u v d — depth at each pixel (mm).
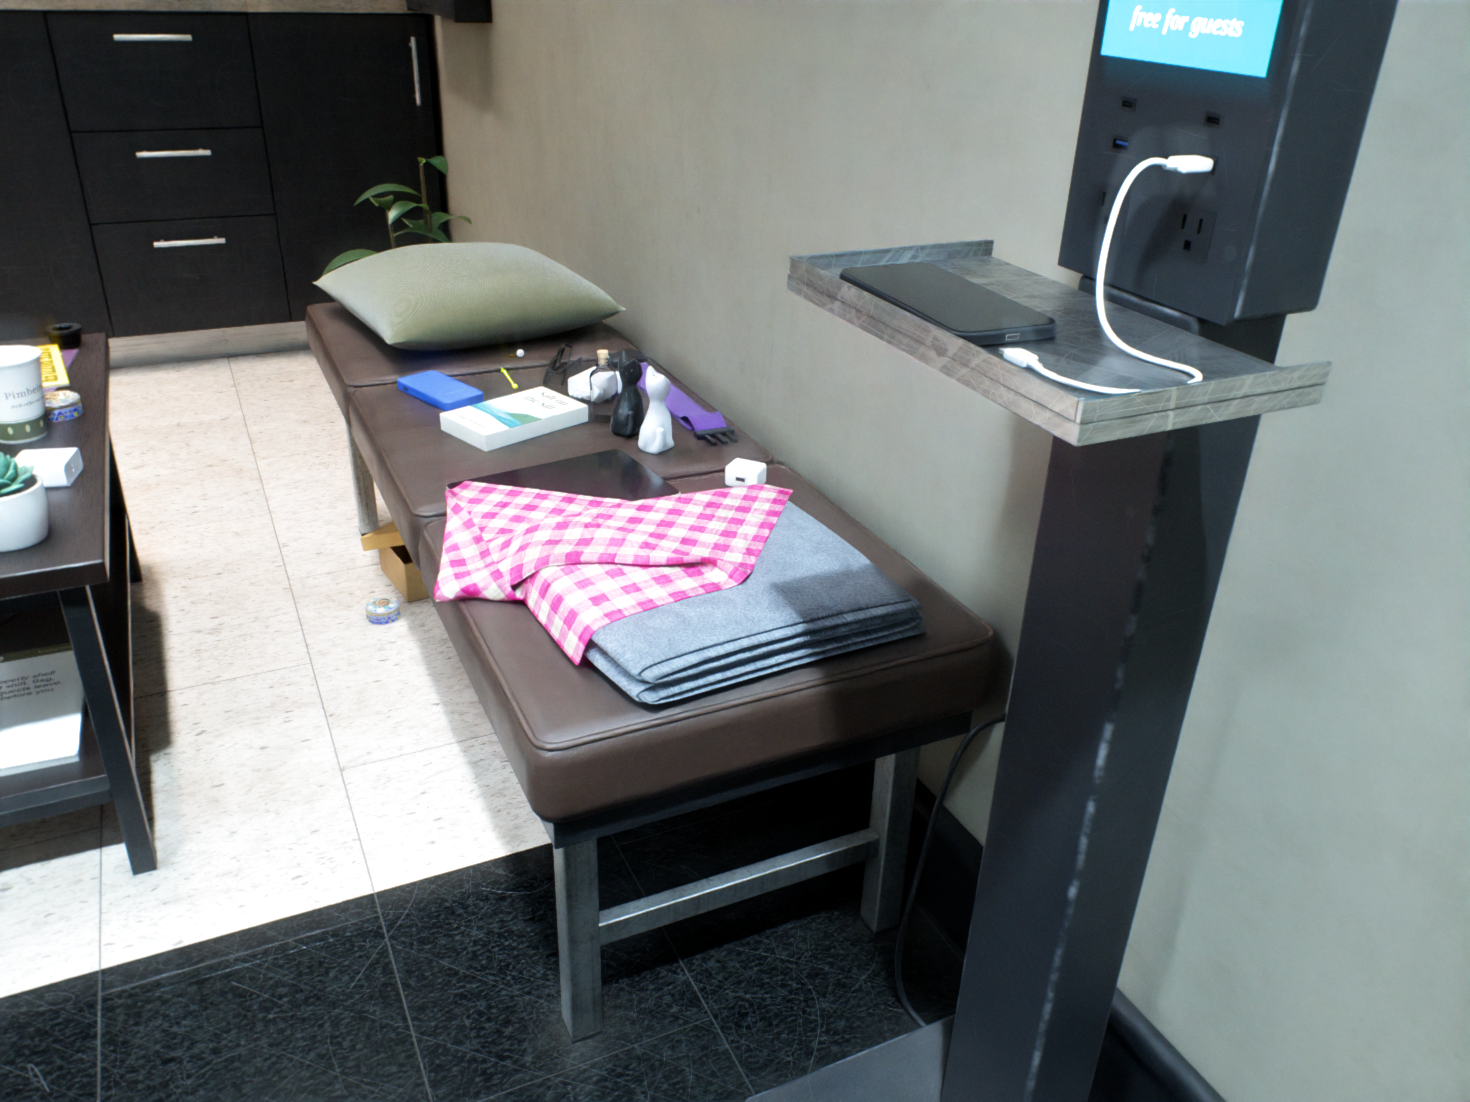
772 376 1635
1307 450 860
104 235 2960
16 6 2676
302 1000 1305
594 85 2079
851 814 1606
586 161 2186
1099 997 998
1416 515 791
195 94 2917
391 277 1942
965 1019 1091
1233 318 685
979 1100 1094
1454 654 783
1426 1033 853
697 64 1683
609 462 1525
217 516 2383
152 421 2836
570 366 1827
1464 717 784
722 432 1635
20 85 2757
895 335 691
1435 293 752
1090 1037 1021
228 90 2944
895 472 1384
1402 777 835
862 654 1142
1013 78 1081
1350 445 827
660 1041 1270
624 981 1342
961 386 1235
